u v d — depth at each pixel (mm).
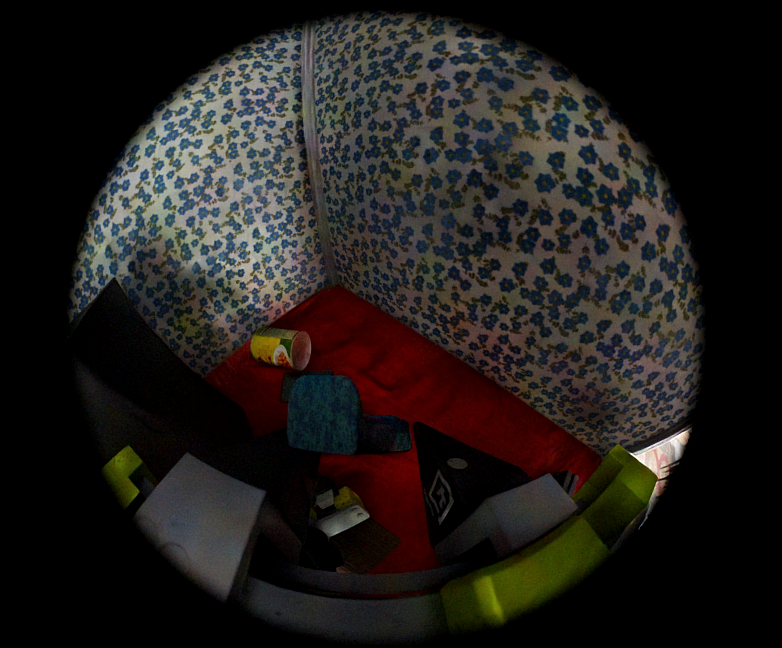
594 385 160
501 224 168
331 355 369
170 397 103
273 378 328
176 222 141
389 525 172
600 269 105
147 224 93
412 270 311
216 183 162
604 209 70
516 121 75
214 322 292
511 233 166
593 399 166
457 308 293
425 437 70
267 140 175
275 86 93
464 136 121
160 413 78
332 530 115
